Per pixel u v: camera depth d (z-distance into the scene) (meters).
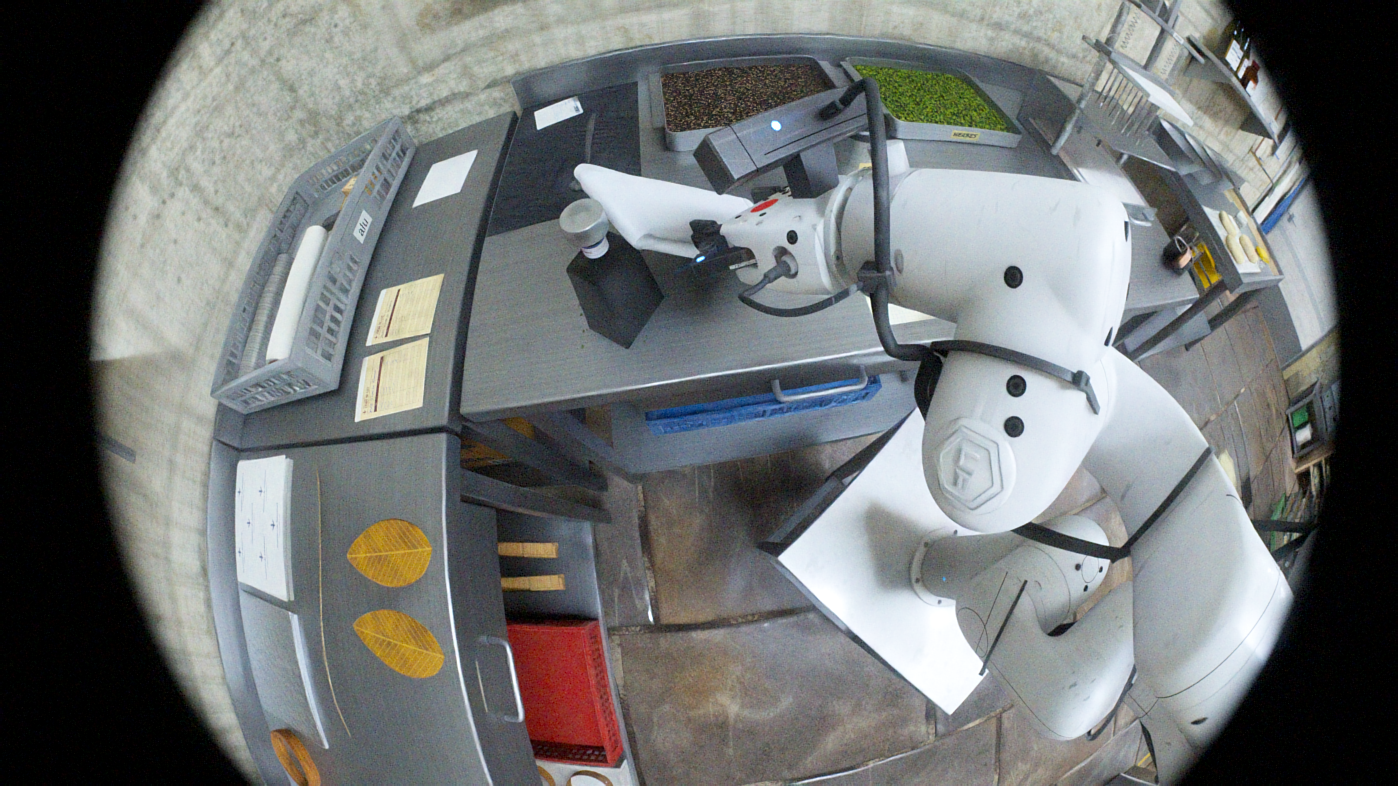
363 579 0.368
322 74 0.450
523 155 0.651
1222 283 0.550
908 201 0.162
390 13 0.420
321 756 0.213
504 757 0.348
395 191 0.639
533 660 0.856
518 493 0.670
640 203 0.368
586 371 0.472
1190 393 1.223
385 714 0.287
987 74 0.717
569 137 0.660
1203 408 1.175
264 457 0.436
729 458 1.082
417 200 0.635
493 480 0.593
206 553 0.277
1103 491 1.132
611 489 1.275
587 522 1.026
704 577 1.155
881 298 0.180
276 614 0.312
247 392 0.406
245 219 0.472
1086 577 0.230
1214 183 0.658
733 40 0.669
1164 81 0.346
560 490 1.277
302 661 0.291
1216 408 1.157
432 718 0.296
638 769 0.885
